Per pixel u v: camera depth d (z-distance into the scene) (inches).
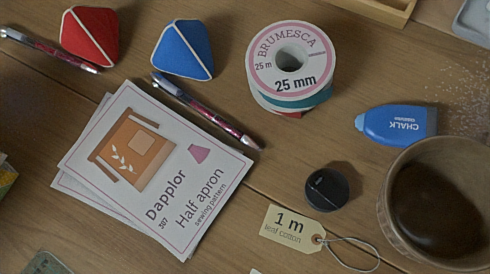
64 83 16.92
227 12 17.07
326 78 13.67
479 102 14.82
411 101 15.11
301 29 14.31
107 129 15.62
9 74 17.33
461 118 14.73
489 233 11.61
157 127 15.39
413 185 13.69
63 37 16.27
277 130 15.34
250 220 14.47
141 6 17.62
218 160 14.78
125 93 16.03
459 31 15.33
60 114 16.52
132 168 15.01
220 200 14.41
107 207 15.01
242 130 15.49
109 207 15.00
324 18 16.50
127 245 14.68
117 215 14.90
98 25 15.84
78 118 16.38
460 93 15.00
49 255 14.88
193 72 15.62
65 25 15.56
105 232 14.91
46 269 14.74
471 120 14.67
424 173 13.46
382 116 14.51
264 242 14.20
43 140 16.26
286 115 15.28
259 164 15.03
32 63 17.37
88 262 14.66
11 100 16.95
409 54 15.66
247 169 14.65
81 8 15.31
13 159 16.16
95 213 15.16
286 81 13.79
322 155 14.88
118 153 15.25
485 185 11.96
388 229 11.85
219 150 14.93
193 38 14.96
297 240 14.08
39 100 16.81
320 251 13.92
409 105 15.07
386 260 13.62
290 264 13.90
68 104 16.61
